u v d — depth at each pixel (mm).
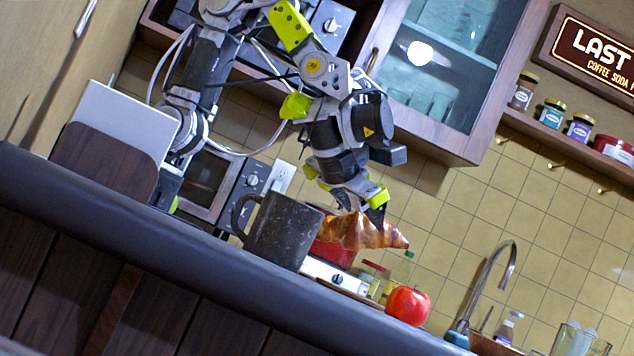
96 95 1397
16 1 983
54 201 1284
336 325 1335
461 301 3648
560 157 3705
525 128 3570
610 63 3667
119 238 1295
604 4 3741
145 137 1417
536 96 3701
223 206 3184
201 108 1708
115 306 1380
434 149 3396
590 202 3721
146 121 1416
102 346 1413
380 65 3283
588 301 3719
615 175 3649
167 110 1690
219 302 1325
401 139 3502
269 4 1677
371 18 3265
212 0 1708
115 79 3381
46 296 1437
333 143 1619
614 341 3734
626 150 3560
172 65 1711
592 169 3723
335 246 3201
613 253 3734
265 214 1450
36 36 1218
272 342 1483
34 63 1310
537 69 3702
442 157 3486
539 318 3691
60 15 1341
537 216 3691
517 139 3681
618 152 3557
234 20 1704
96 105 1397
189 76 1701
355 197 1631
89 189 1295
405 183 3620
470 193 3654
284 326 1330
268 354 1482
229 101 3531
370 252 3601
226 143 3529
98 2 1733
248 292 1319
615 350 3734
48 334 1437
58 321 1439
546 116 3572
